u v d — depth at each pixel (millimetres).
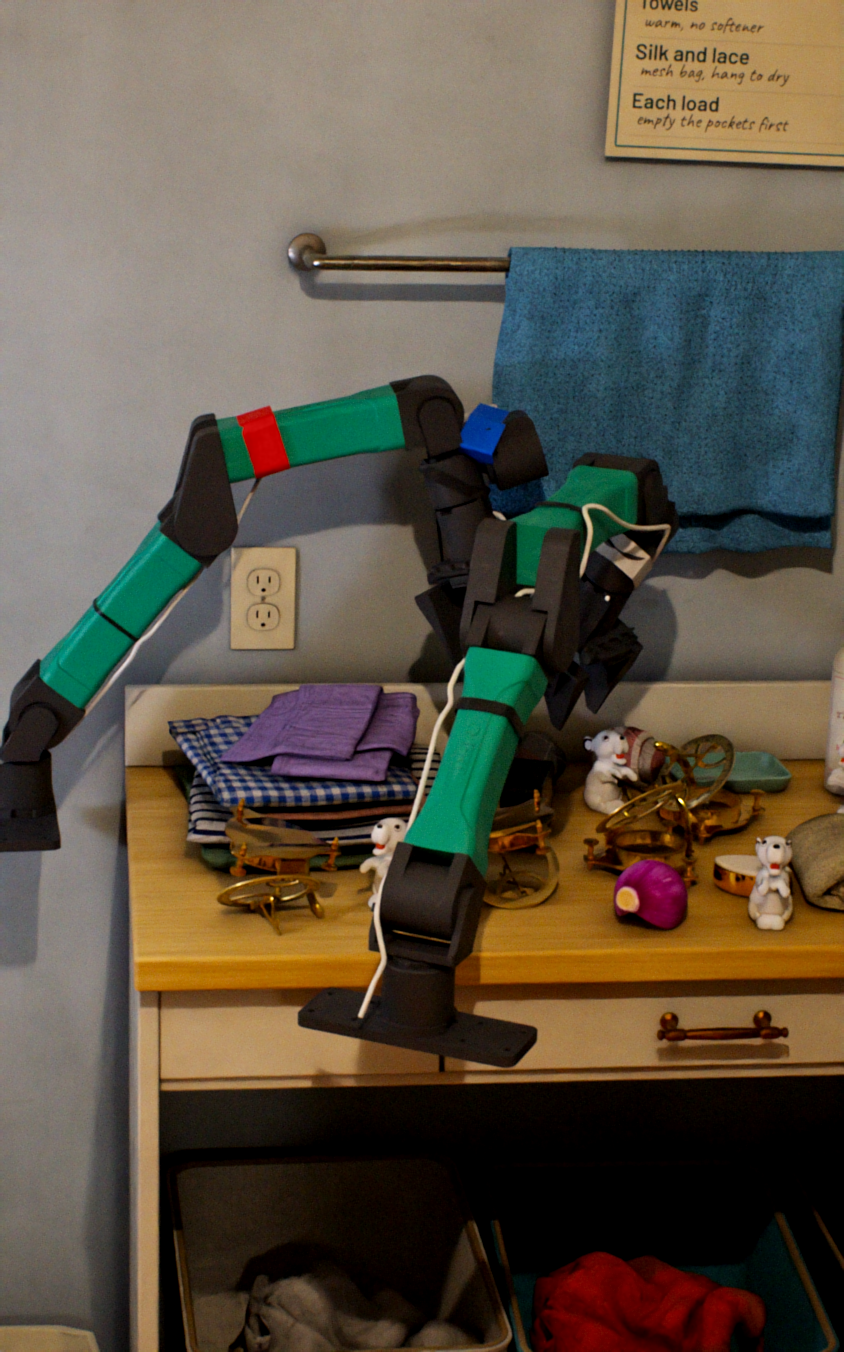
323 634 3035
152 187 2872
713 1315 2857
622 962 2566
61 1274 3226
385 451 2760
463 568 2777
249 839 2573
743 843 2843
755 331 2881
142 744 3008
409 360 2957
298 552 3005
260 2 2830
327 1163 3102
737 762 3061
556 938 2584
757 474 2934
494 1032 2353
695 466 2909
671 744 3079
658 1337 2902
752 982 2621
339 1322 2916
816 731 3095
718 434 2901
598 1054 2624
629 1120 3253
